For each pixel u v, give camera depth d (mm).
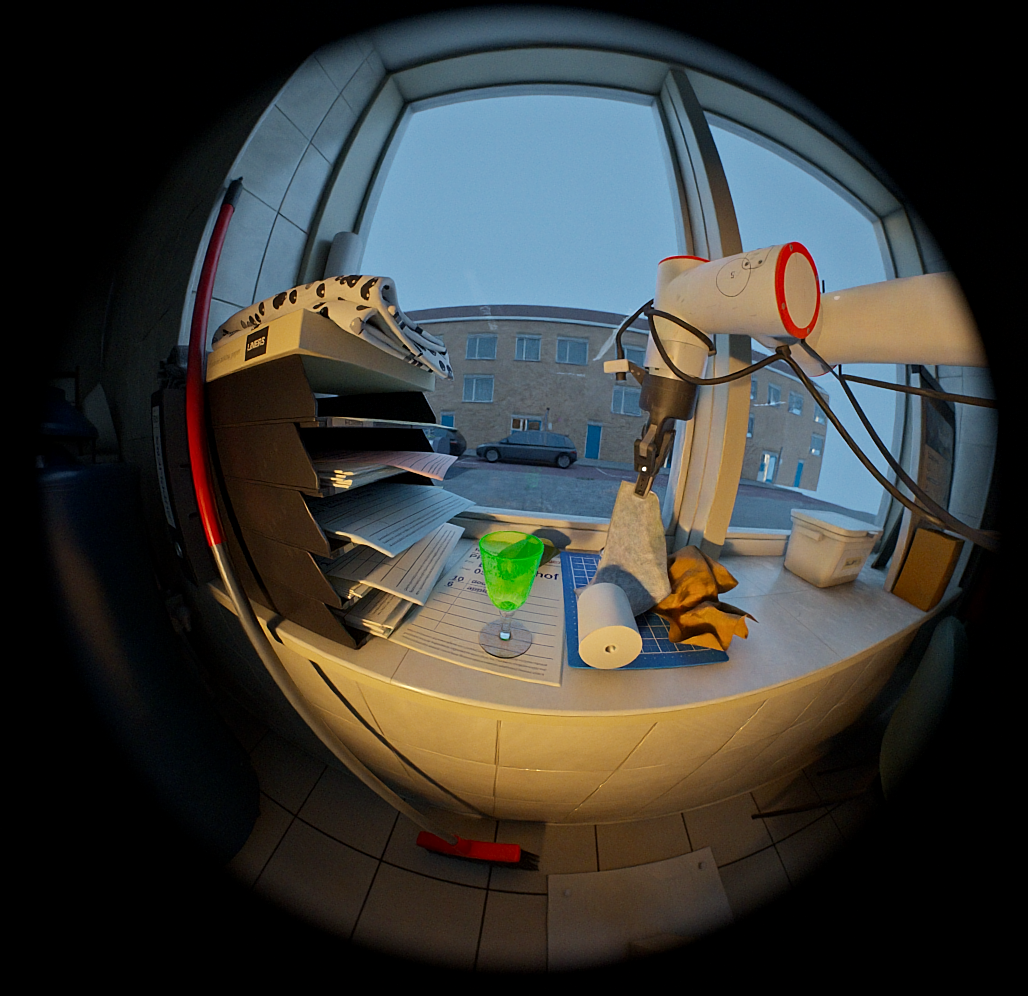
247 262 222
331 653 204
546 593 377
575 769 253
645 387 273
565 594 371
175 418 166
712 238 299
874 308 61
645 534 322
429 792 357
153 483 242
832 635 195
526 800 312
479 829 349
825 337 114
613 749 231
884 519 428
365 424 225
